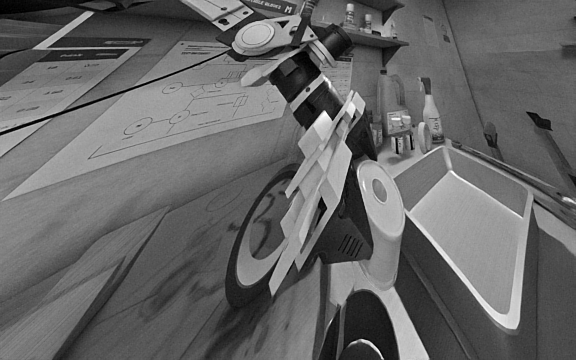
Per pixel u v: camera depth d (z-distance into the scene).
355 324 0.213
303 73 0.209
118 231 0.299
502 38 1.724
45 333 0.236
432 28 1.787
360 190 0.157
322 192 0.127
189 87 0.459
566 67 1.357
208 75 0.485
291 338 0.216
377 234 0.151
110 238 0.295
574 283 0.280
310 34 0.230
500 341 0.195
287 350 0.211
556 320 0.244
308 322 0.222
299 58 0.220
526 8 1.663
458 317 0.220
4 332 0.231
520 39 1.611
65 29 0.200
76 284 0.248
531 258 0.272
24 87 0.373
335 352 0.203
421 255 0.255
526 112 1.300
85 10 0.208
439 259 0.236
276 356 0.209
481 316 0.204
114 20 0.442
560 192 0.429
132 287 0.287
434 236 0.295
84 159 0.374
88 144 0.379
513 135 1.451
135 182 0.390
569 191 1.225
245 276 0.250
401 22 1.368
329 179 0.130
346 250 0.133
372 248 0.145
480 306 0.200
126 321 0.258
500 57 1.681
